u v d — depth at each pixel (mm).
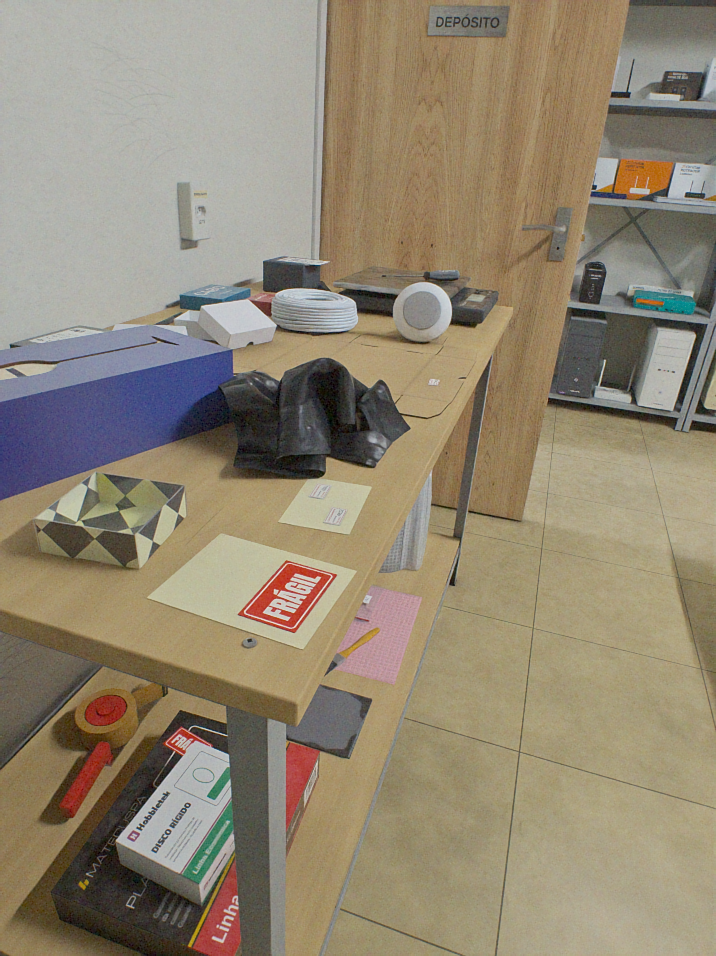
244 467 611
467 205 1866
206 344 723
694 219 3175
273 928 539
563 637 1712
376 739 1174
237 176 1481
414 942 1002
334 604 447
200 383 690
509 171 1794
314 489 603
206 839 850
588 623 1773
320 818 1022
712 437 3201
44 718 1193
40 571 461
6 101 854
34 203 936
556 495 2492
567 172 1754
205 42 1255
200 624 419
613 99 2735
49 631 412
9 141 872
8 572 457
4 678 1071
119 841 839
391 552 1639
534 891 1086
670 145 3073
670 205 2838
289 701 365
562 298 1904
